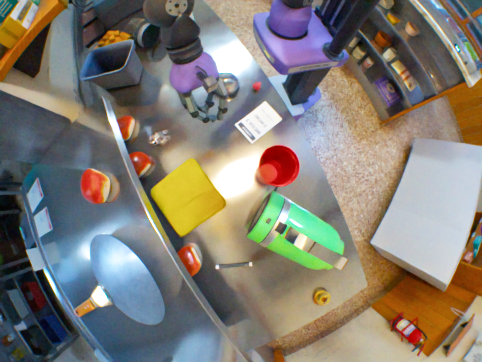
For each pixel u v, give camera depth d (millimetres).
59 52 408
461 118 1282
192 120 584
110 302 422
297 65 558
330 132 1476
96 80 496
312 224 458
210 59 296
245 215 587
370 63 1225
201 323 427
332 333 1408
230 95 571
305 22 458
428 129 1465
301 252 451
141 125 585
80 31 565
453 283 839
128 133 559
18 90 218
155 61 582
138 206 424
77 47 523
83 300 429
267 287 590
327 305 590
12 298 881
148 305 369
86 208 425
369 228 1484
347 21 365
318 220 477
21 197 1502
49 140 403
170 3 168
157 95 583
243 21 1464
